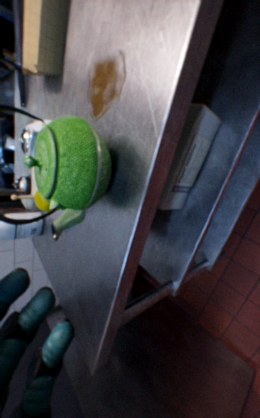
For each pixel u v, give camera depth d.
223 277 1.053
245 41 0.435
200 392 0.791
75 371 0.782
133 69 0.232
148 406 0.712
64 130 0.211
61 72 0.413
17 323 0.085
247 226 0.943
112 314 0.317
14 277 0.087
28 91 0.658
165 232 0.658
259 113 0.434
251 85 0.431
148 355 0.906
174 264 0.635
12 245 0.732
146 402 0.723
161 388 0.779
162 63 0.197
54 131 0.217
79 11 0.332
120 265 0.279
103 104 0.288
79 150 0.208
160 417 0.687
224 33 0.469
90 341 0.378
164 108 0.198
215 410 0.739
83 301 0.394
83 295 0.392
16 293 0.086
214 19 0.182
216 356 0.966
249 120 0.438
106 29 0.271
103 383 0.759
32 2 0.418
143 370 0.835
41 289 0.097
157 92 0.204
